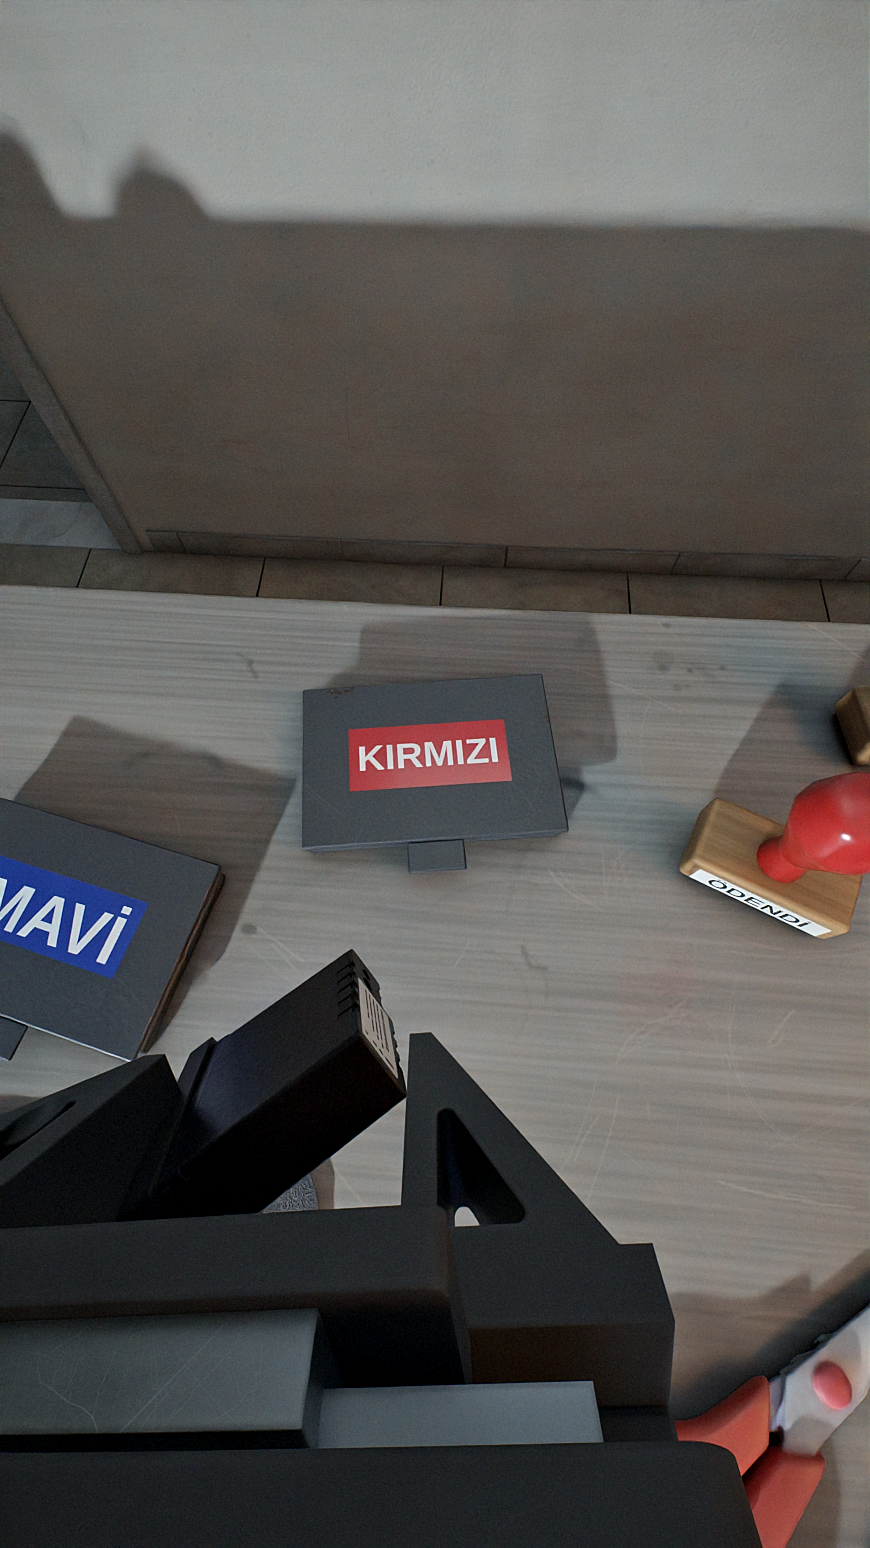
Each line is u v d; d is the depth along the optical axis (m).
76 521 1.642
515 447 1.250
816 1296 0.208
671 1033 0.241
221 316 1.071
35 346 1.144
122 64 0.802
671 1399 0.199
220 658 0.316
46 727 0.302
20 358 1.153
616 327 1.038
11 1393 0.055
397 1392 0.056
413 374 1.134
